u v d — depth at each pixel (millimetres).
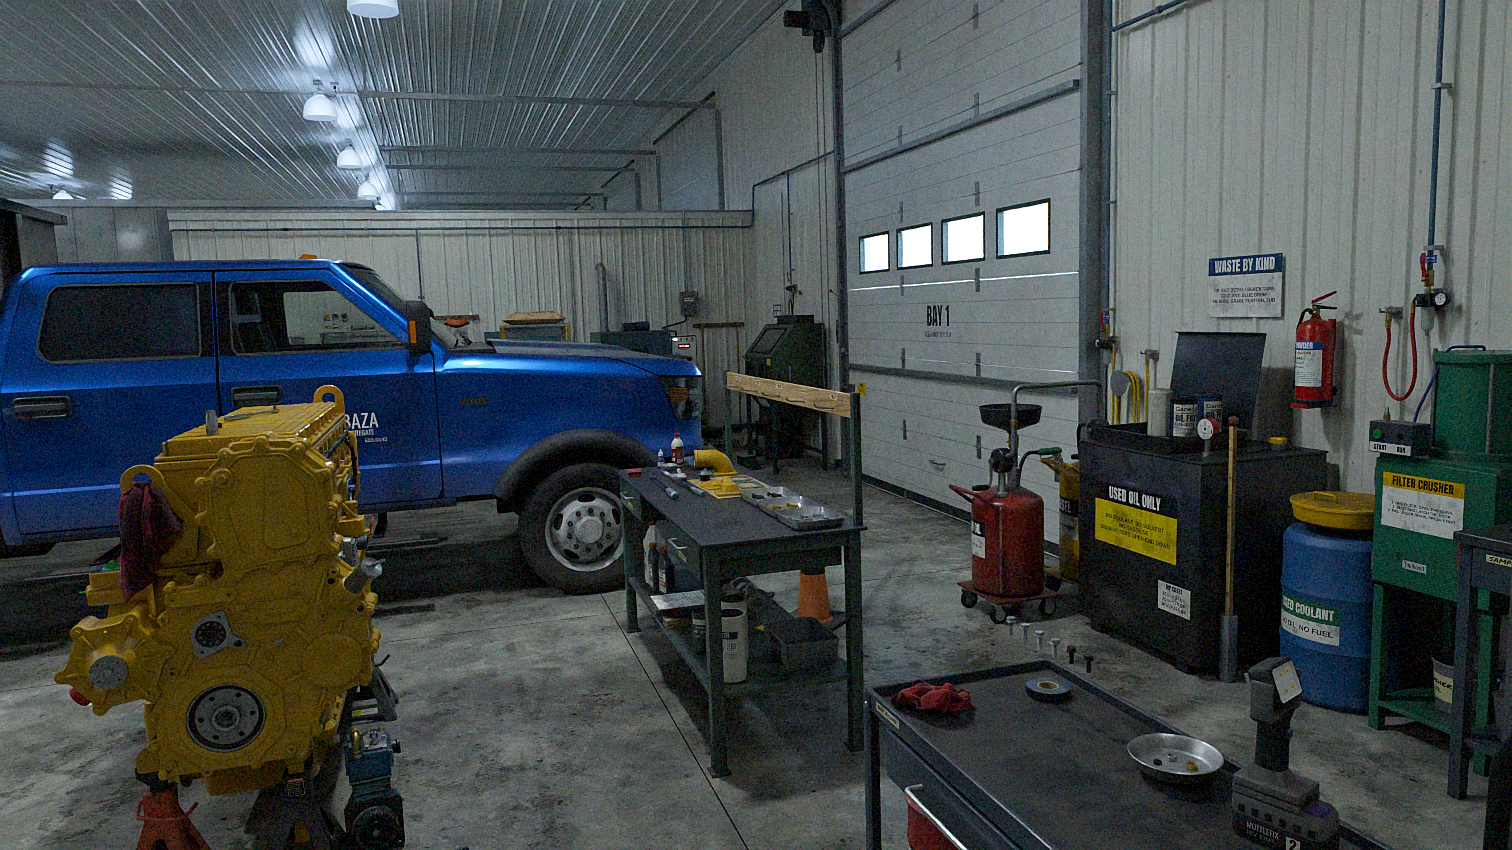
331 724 3084
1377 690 3675
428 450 5527
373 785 3086
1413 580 3488
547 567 5722
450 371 5499
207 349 5157
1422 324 3825
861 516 3587
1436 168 3748
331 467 2924
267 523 2801
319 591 2881
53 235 6644
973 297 7059
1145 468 4431
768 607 4493
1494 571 2993
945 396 7556
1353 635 3788
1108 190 5576
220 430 3109
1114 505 4656
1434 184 3756
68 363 4960
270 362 5242
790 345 9765
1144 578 4488
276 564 2828
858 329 9056
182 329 10187
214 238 10195
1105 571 4756
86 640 2687
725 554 3436
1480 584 3037
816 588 5096
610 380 5790
